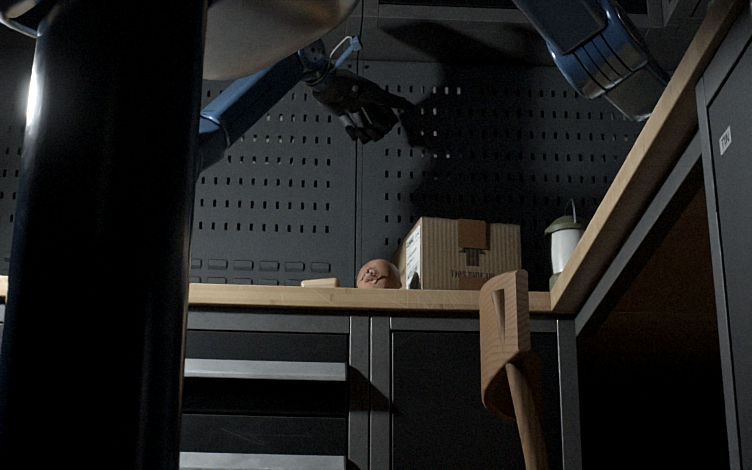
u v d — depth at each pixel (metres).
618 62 1.917
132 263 1.459
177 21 1.607
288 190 2.988
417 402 2.284
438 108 3.104
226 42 1.824
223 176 2.990
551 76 3.163
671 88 1.656
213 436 2.230
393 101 2.886
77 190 1.536
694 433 2.881
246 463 2.193
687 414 2.898
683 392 2.936
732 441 1.402
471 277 2.449
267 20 1.777
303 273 2.907
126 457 1.369
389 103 2.880
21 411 1.480
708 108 1.555
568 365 2.331
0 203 2.919
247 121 2.602
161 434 1.403
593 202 3.032
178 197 1.523
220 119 2.552
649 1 3.045
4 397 1.524
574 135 3.101
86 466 1.367
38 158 1.635
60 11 1.714
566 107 3.131
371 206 2.987
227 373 2.251
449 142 3.069
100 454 1.368
